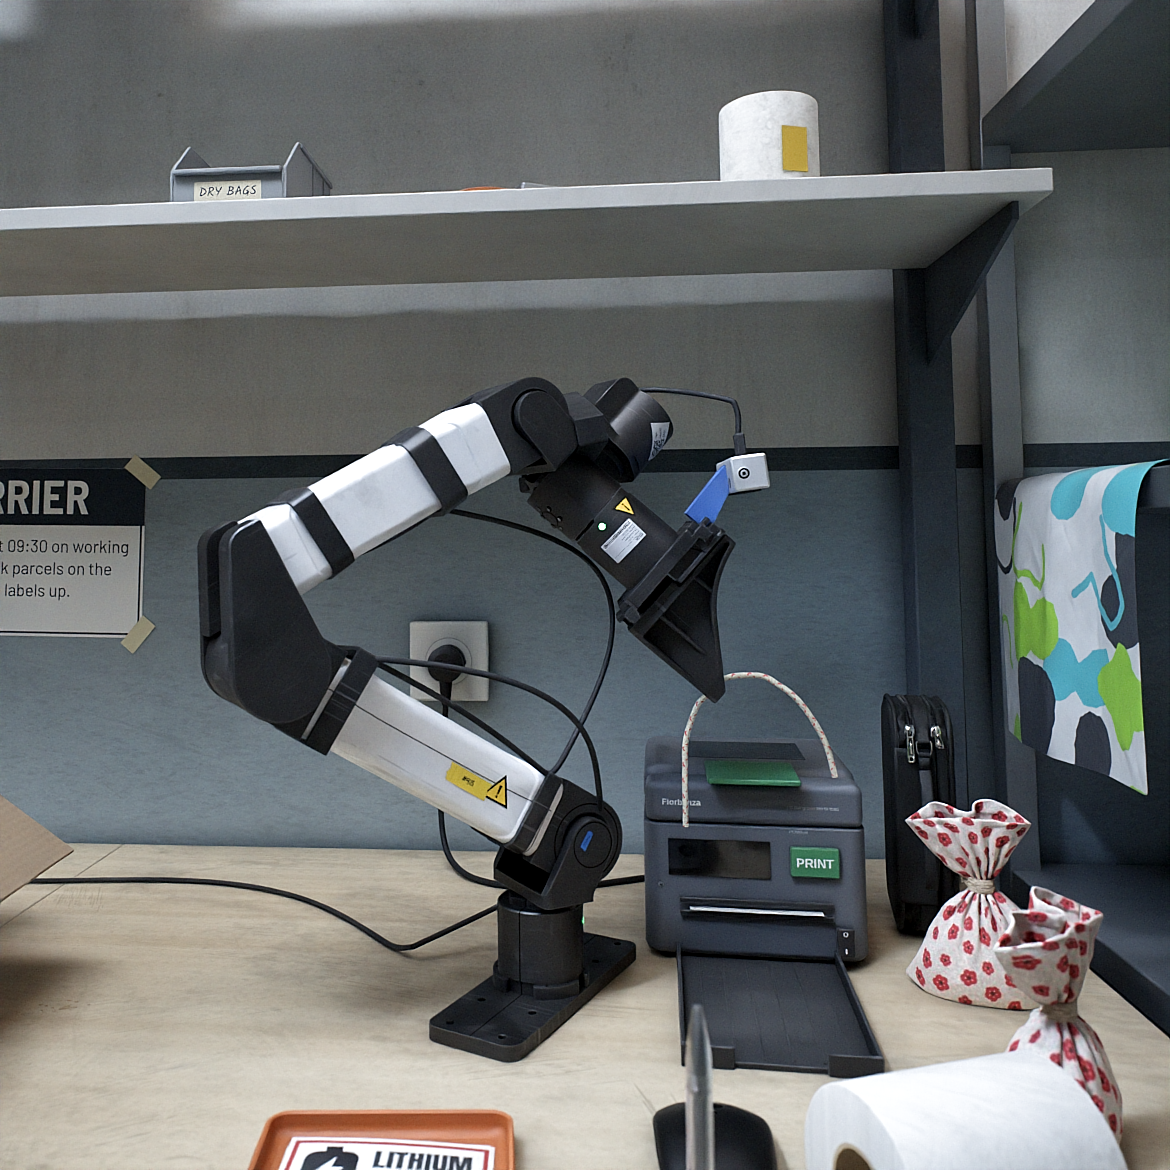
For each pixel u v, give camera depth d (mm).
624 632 1128
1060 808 1075
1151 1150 569
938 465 1056
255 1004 756
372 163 1188
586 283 1157
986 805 775
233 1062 672
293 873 1049
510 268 1053
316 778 1150
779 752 921
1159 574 1081
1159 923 896
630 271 1069
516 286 1164
